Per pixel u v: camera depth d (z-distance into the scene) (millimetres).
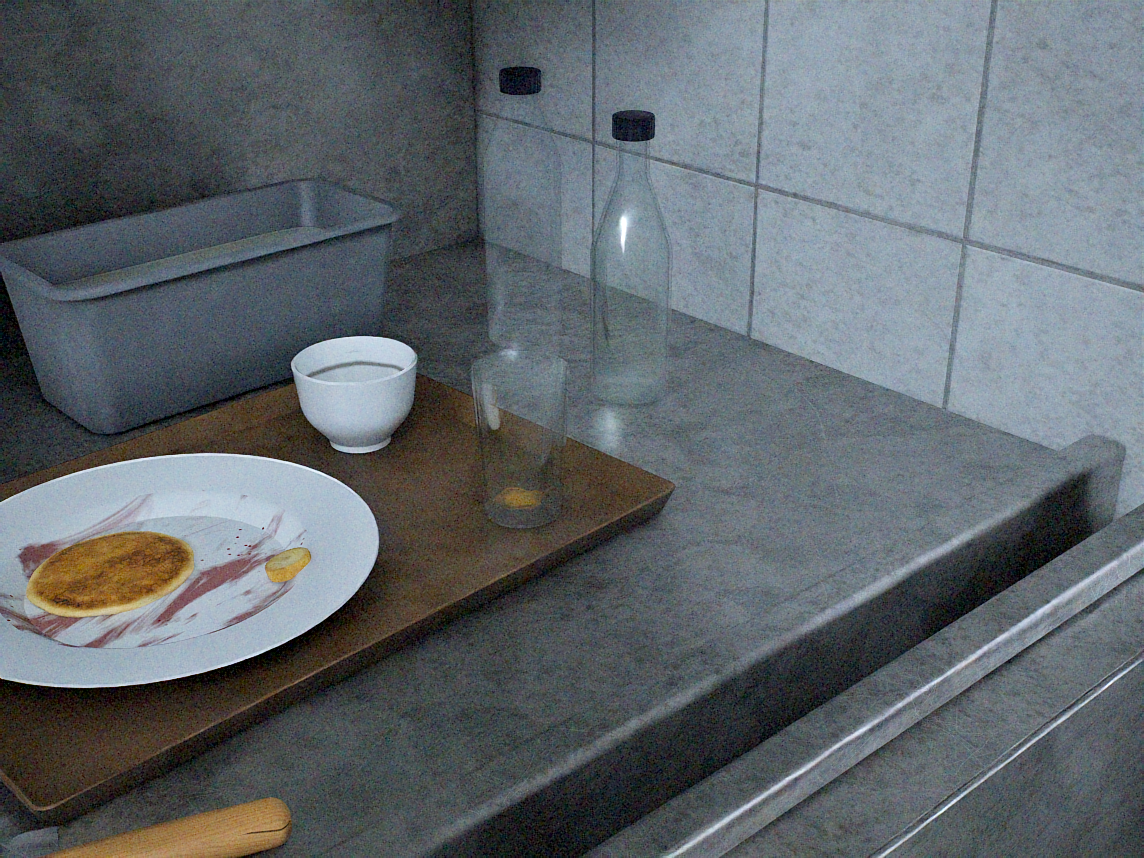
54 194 1130
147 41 1141
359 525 842
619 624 789
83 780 665
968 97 965
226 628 749
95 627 769
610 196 1277
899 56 998
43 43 1086
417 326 1213
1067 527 918
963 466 965
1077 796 738
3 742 691
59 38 1093
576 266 1344
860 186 1057
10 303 1135
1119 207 904
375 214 1142
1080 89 901
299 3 1220
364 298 1126
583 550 854
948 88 975
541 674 746
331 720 710
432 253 1396
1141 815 812
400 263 1368
